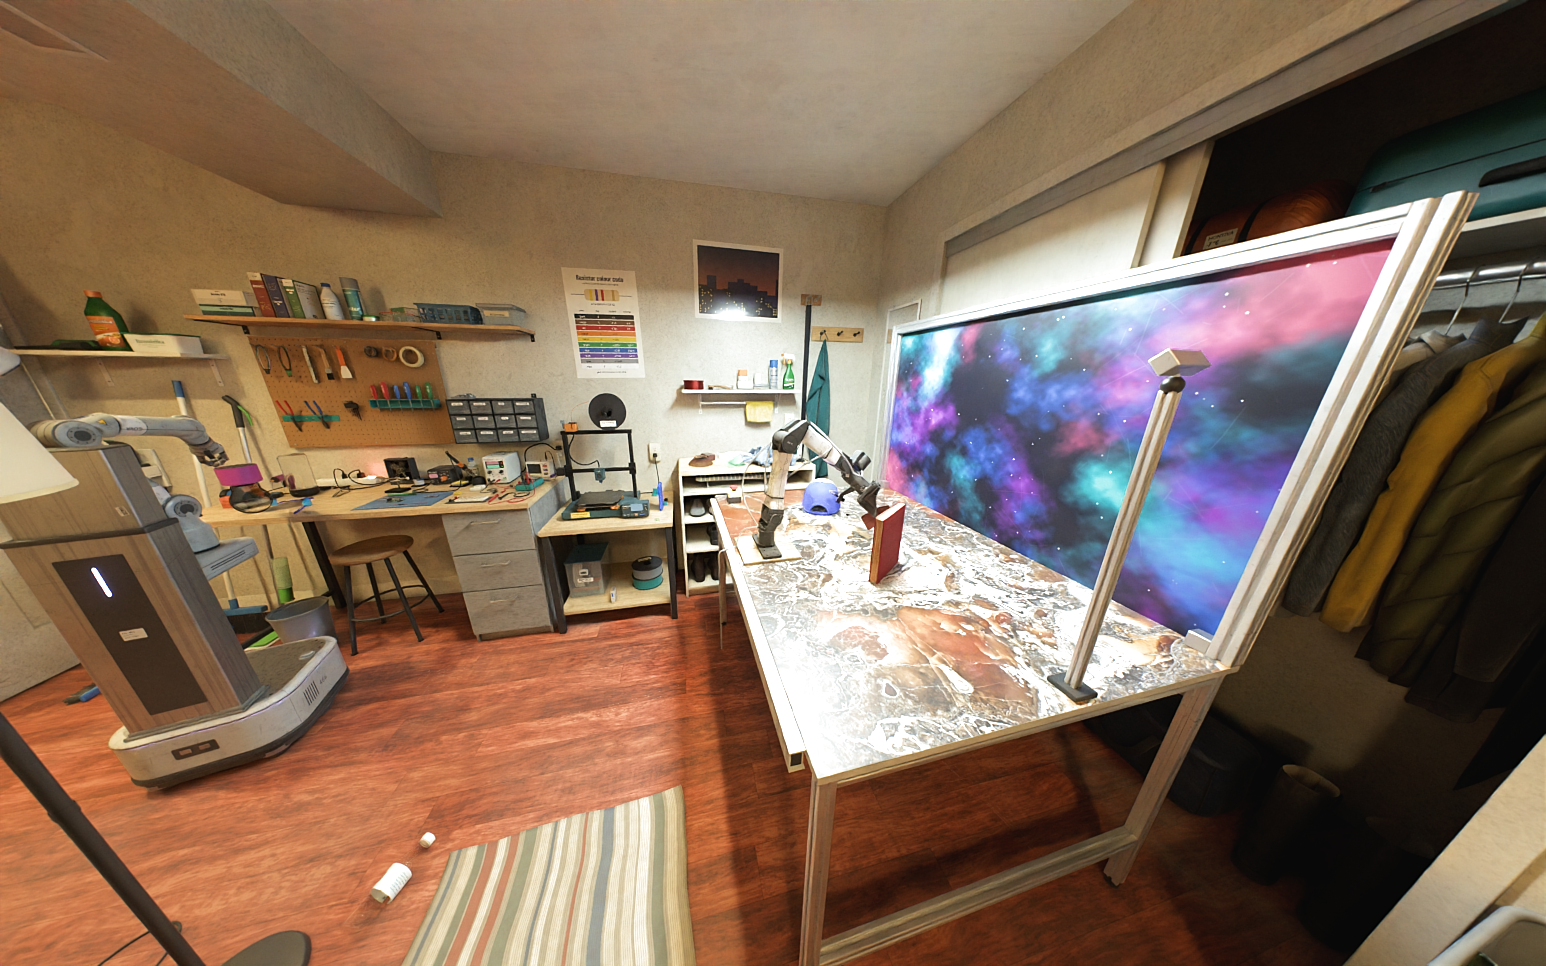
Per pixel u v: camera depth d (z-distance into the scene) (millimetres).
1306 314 690
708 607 2316
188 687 1216
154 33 884
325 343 1918
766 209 2212
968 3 1086
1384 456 835
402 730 1495
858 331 2479
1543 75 880
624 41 1218
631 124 1615
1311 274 682
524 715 1566
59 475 571
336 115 1310
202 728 1242
